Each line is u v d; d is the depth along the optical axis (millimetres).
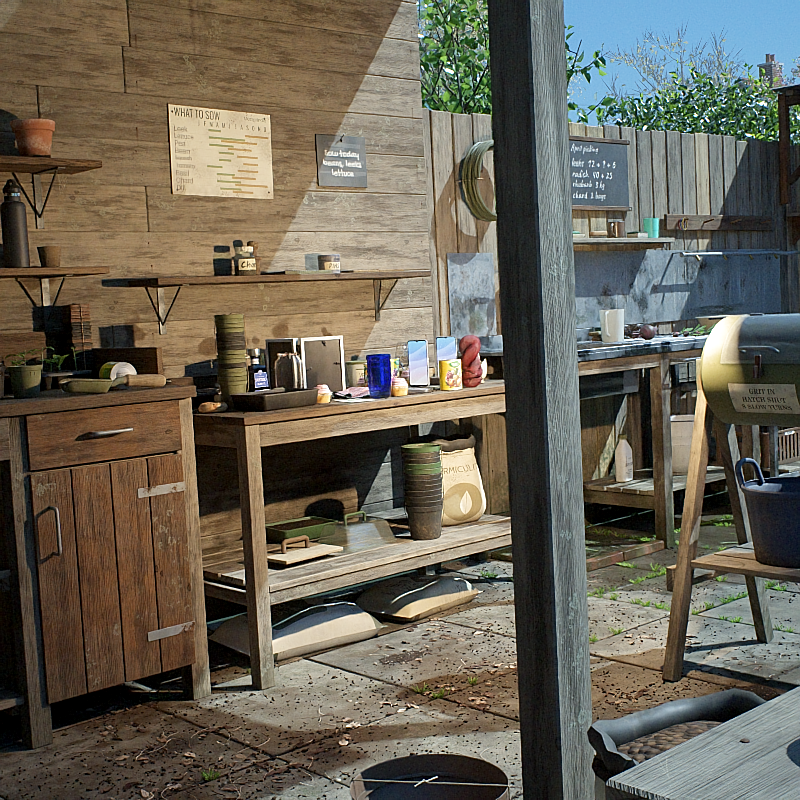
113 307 3917
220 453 4211
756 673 3422
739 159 6533
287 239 4384
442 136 5025
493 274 5240
